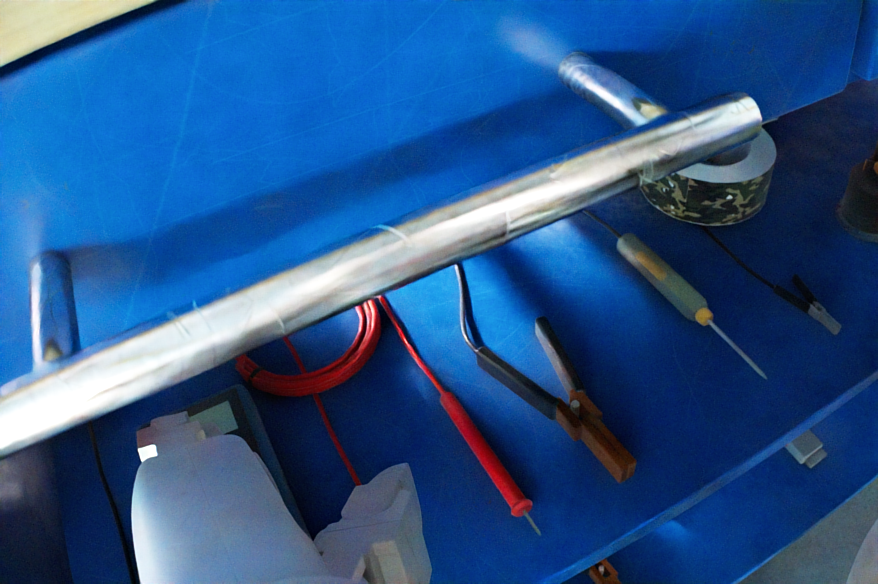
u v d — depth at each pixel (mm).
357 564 162
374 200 168
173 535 142
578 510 435
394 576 173
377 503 200
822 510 746
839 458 788
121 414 534
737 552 733
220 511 149
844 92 727
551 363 519
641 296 552
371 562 167
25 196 128
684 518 773
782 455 807
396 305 579
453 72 155
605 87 154
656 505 429
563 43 162
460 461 472
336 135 152
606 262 583
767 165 567
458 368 527
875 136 664
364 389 524
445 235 125
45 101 119
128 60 122
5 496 682
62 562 753
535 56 161
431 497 456
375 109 152
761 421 458
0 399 108
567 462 460
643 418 475
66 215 135
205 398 493
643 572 737
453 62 153
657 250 585
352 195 164
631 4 163
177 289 159
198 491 155
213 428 227
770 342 503
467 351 537
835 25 200
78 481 494
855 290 525
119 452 509
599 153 133
